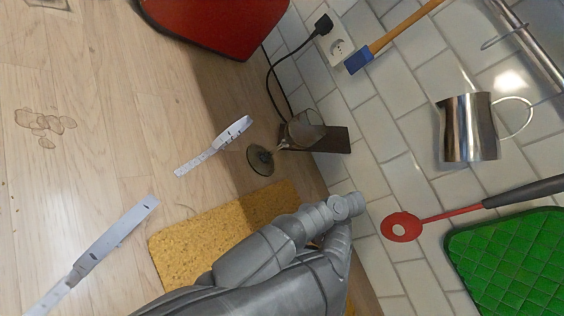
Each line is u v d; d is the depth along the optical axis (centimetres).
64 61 27.2
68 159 23.3
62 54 27.4
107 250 16.8
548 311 32.4
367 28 51.7
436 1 38.5
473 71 40.7
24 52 24.5
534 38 33.0
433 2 38.8
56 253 19.7
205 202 32.8
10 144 20.5
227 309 6.6
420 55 45.7
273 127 55.5
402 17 47.2
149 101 33.5
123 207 25.1
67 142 23.9
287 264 8.5
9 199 19.0
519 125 37.5
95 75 29.3
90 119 26.6
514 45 37.2
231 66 54.1
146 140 30.5
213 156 37.8
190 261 27.3
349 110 55.9
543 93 35.4
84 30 30.9
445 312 45.8
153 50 38.5
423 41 45.2
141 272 23.6
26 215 19.3
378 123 51.7
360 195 12.4
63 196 21.7
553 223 31.7
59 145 23.3
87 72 28.7
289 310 7.3
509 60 37.6
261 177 44.1
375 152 52.6
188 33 43.2
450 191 44.0
